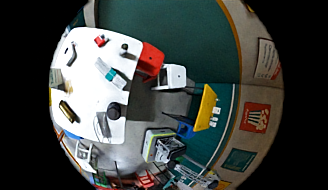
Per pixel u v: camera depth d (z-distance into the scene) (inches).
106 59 9.89
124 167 33.21
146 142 39.27
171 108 57.79
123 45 8.78
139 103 42.59
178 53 35.19
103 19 11.84
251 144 15.68
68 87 4.69
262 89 19.63
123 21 16.63
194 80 69.35
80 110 6.91
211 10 8.16
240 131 29.01
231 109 40.28
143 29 22.10
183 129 63.88
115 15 12.33
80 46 5.18
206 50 25.92
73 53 3.98
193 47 27.25
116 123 11.82
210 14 9.66
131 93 39.38
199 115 30.35
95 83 9.12
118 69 11.63
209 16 10.51
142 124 44.25
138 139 42.57
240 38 10.83
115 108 9.04
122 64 11.97
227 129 38.38
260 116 17.60
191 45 26.44
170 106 57.02
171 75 32.57
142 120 44.19
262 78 15.39
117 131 11.84
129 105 39.00
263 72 12.07
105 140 9.90
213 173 14.82
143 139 44.83
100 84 9.78
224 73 36.91
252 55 12.23
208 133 49.44
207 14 10.14
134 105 40.80
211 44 21.36
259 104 20.72
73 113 5.50
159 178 47.40
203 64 37.65
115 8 8.88
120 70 11.89
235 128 33.37
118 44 10.73
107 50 9.64
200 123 32.19
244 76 27.62
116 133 11.67
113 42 9.99
